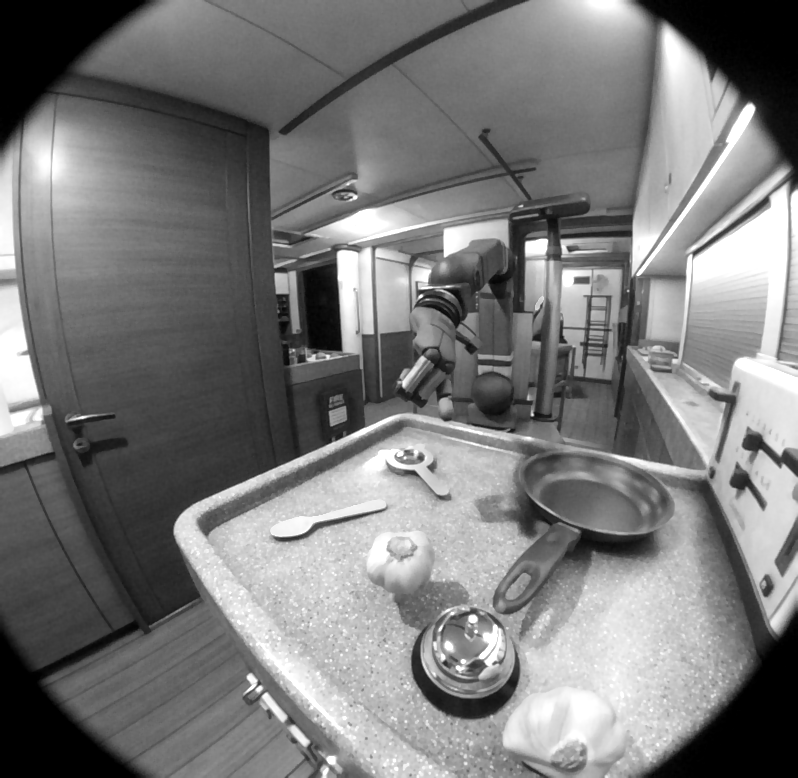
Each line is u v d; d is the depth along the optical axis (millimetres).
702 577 217
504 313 703
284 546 320
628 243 2872
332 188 1723
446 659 164
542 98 882
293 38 616
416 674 179
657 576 235
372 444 591
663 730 111
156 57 561
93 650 764
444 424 616
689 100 379
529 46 639
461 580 270
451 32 614
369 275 3630
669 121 560
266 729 648
